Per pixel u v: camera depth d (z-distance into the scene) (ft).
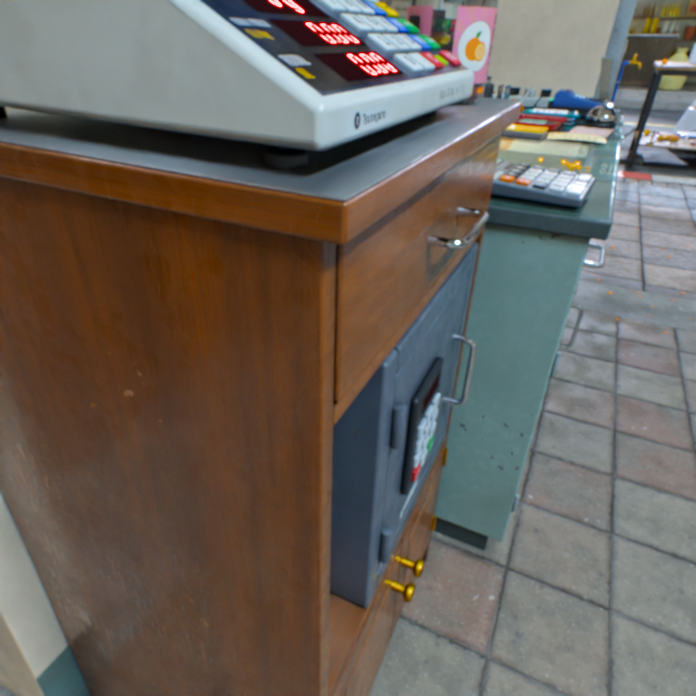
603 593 3.465
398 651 3.092
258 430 1.182
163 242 1.029
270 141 0.886
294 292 0.946
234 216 0.899
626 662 3.098
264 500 1.303
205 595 1.700
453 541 3.764
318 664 1.585
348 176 0.921
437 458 2.881
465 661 3.059
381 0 4.023
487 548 3.725
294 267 0.919
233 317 1.044
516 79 6.176
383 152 1.115
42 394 1.532
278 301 0.973
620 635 3.232
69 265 1.191
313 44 0.994
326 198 0.809
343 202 0.801
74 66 0.985
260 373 1.088
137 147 1.065
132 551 1.782
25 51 1.018
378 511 1.786
